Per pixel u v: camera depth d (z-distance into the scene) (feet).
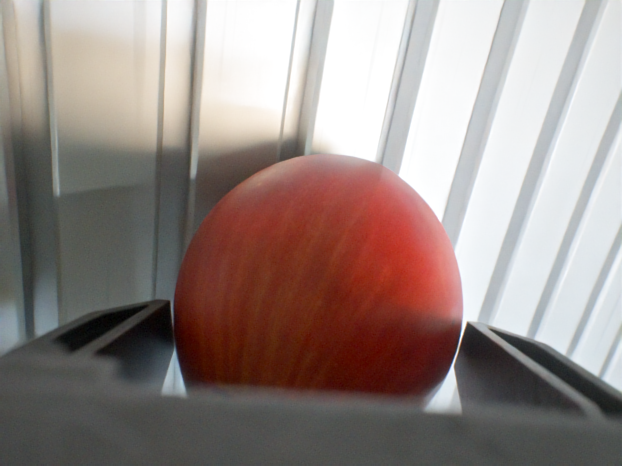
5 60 0.323
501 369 0.252
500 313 0.629
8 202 0.353
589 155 0.573
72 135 0.352
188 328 0.265
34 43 0.353
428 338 0.255
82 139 0.355
